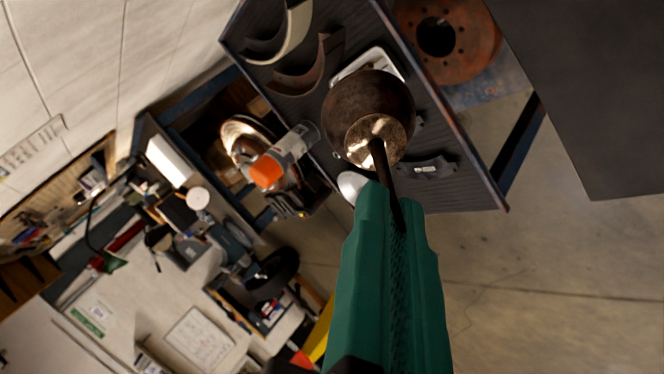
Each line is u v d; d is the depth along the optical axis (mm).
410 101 251
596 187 313
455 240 2176
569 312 1940
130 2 593
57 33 503
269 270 4280
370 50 577
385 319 108
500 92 1045
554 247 1691
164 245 3029
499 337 2667
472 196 697
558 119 295
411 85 605
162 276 5455
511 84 1004
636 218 1291
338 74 661
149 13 688
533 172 1485
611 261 1511
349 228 2991
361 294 111
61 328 4575
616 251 1457
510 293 2188
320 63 657
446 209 775
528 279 1984
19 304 1486
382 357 98
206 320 5728
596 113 269
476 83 1076
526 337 2420
